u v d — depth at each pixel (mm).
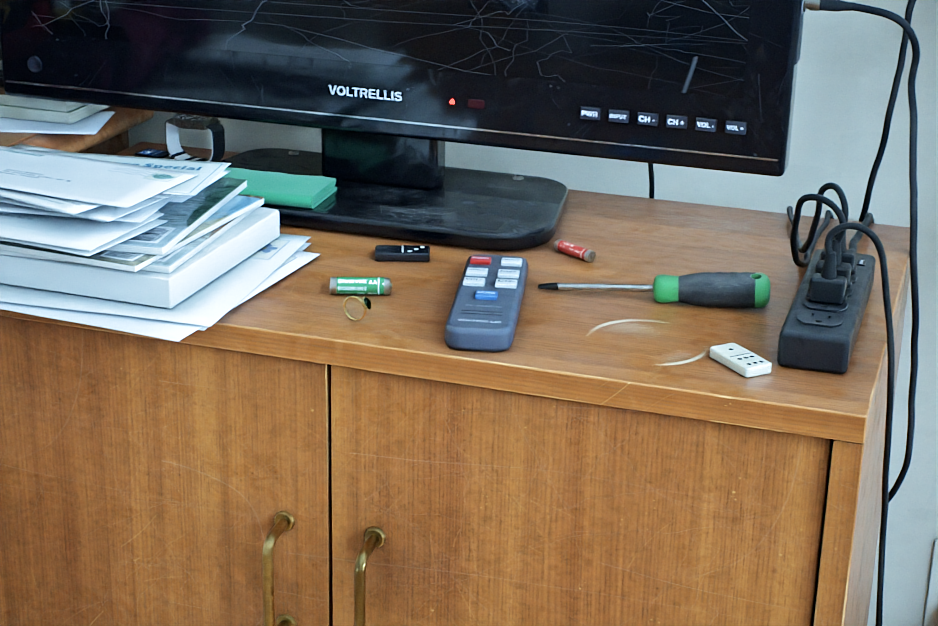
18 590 1475
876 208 1671
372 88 1548
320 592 1374
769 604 1249
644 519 1258
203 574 1405
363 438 1312
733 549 1243
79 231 1309
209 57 1589
